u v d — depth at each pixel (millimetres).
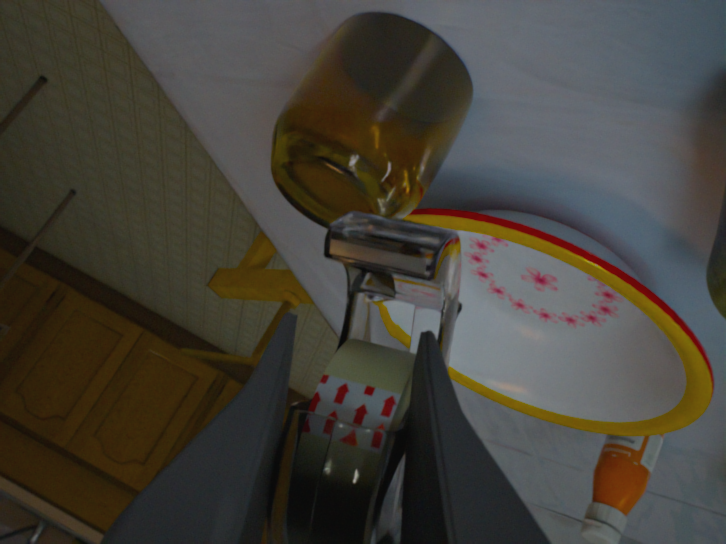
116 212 2956
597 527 570
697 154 386
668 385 489
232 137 573
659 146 393
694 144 382
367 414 194
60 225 3360
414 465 184
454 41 400
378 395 196
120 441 3414
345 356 207
